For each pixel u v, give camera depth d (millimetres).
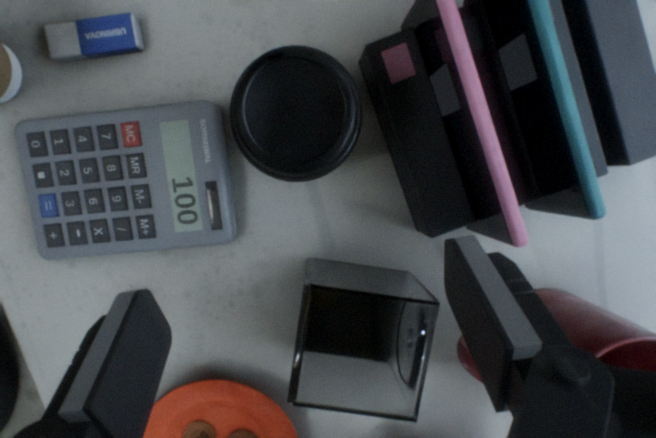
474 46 252
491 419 330
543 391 67
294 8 287
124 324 99
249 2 287
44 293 315
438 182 264
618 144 265
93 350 94
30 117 297
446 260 109
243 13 288
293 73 191
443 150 261
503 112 258
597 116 274
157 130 281
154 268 313
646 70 255
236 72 293
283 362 323
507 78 257
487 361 88
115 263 312
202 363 323
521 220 226
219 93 295
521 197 266
